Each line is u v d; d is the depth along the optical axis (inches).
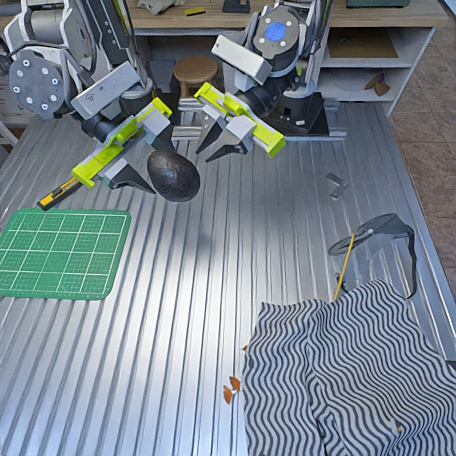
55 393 18.33
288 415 16.52
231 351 19.35
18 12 55.71
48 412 17.79
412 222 24.77
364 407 15.35
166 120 17.45
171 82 76.31
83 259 23.25
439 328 19.68
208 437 16.87
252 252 23.74
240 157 28.83
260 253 23.16
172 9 56.16
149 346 19.67
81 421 17.48
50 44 12.47
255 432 16.20
